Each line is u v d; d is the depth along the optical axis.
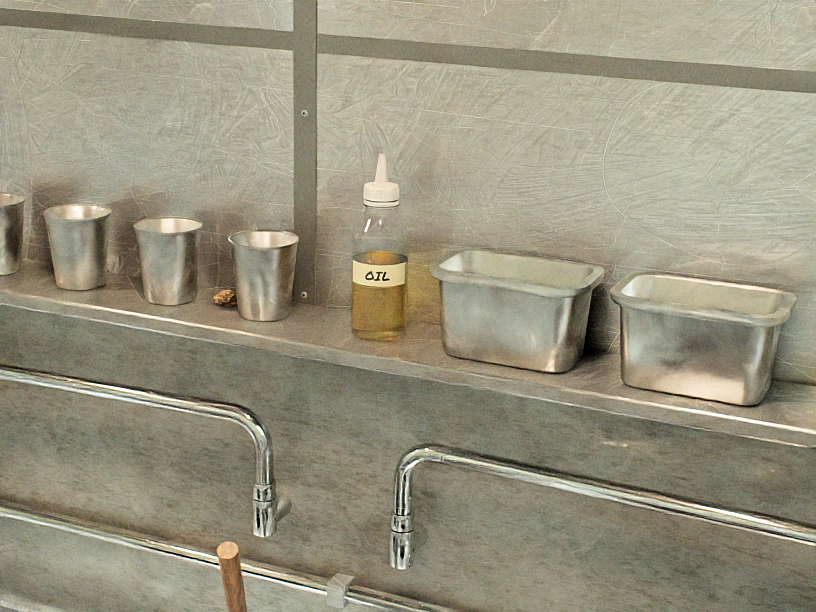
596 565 1.565
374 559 1.686
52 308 1.695
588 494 1.481
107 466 1.819
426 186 1.595
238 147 1.683
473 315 1.494
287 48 1.618
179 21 1.669
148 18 1.686
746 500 1.472
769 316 1.360
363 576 1.700
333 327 1.613
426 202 1.600
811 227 1.431
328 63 1.604
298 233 1.678
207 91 1.679
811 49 1.385
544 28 1.489
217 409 1.658
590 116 1.494
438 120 1.567
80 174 1.789
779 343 1.476
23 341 1.821
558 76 1.497
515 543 1.600
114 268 1.807
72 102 1.764
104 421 1.801
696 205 1.473
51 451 1.852
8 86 1.798
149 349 1.741
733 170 1.447
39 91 1.780
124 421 1.788
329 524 1.700
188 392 1.734
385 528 1.668
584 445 1.532
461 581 1.644
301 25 1.603
